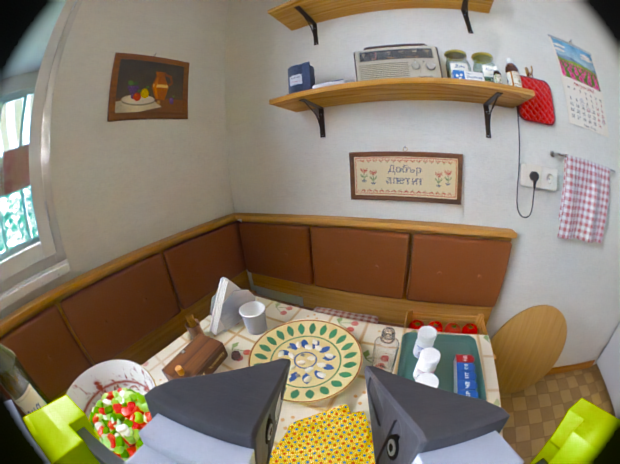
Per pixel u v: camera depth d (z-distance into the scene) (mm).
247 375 58
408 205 807
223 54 895
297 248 991
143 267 653
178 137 803
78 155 402
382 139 769
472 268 689
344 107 785
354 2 517
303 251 983
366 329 468
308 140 893
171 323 794
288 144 937
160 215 781
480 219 694
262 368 68
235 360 387
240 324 503
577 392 357
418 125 694
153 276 694
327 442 215
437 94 562
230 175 1135
